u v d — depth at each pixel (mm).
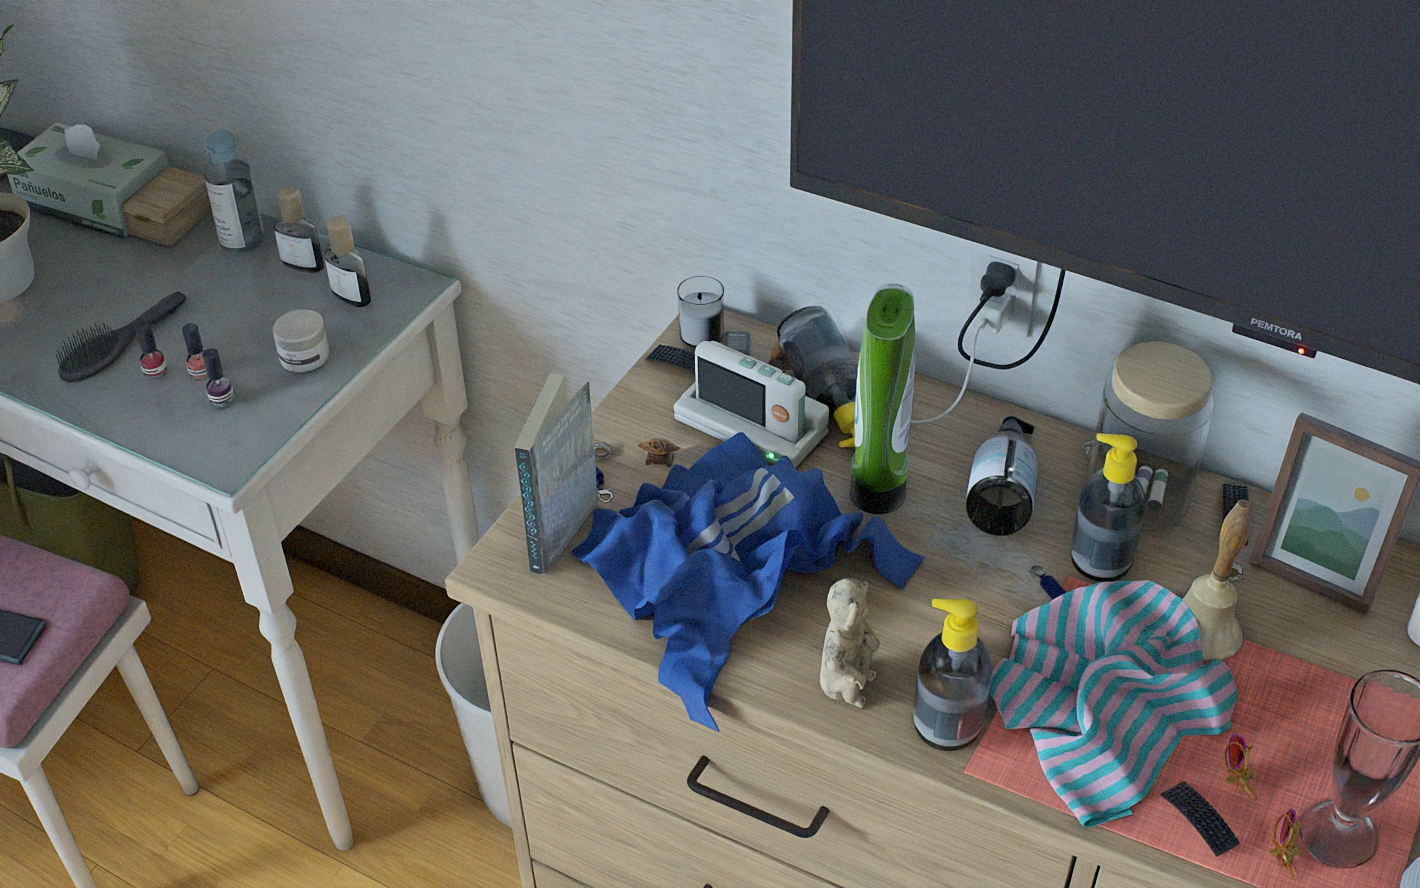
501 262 2124
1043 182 1493
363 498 2624
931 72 1479
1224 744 1495
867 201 1607
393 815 2449
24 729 2017
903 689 1553
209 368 1941
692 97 1809
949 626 1422
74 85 2336
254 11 2056
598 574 1662
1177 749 1493
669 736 1670
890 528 1702
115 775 2498
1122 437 1554
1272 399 1680
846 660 1502
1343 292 1406
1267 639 1586
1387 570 1647
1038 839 1454
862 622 1487
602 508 1728
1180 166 1413
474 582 1656
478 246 2127
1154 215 1456
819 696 1549
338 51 2029
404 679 2636
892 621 1613
